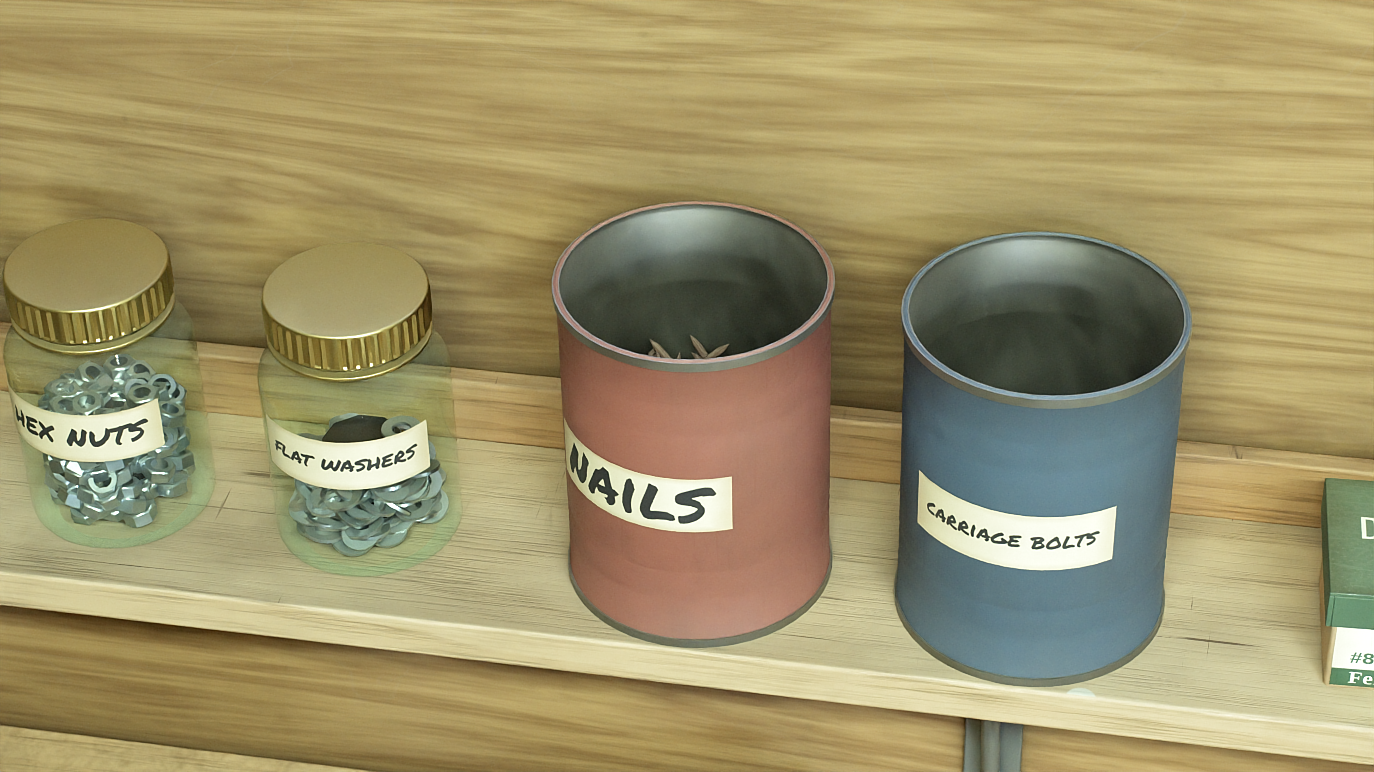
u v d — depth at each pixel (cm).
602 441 107.0
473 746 133.4
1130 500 105.0
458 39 111.2
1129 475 104.3
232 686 134.0
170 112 115.7
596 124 112.2
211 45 113.4
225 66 113.9
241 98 114.7
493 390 119.3
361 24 111.6
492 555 115.5
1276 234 109.4
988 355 111.8
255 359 120.9
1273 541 115.2
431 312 111.5
